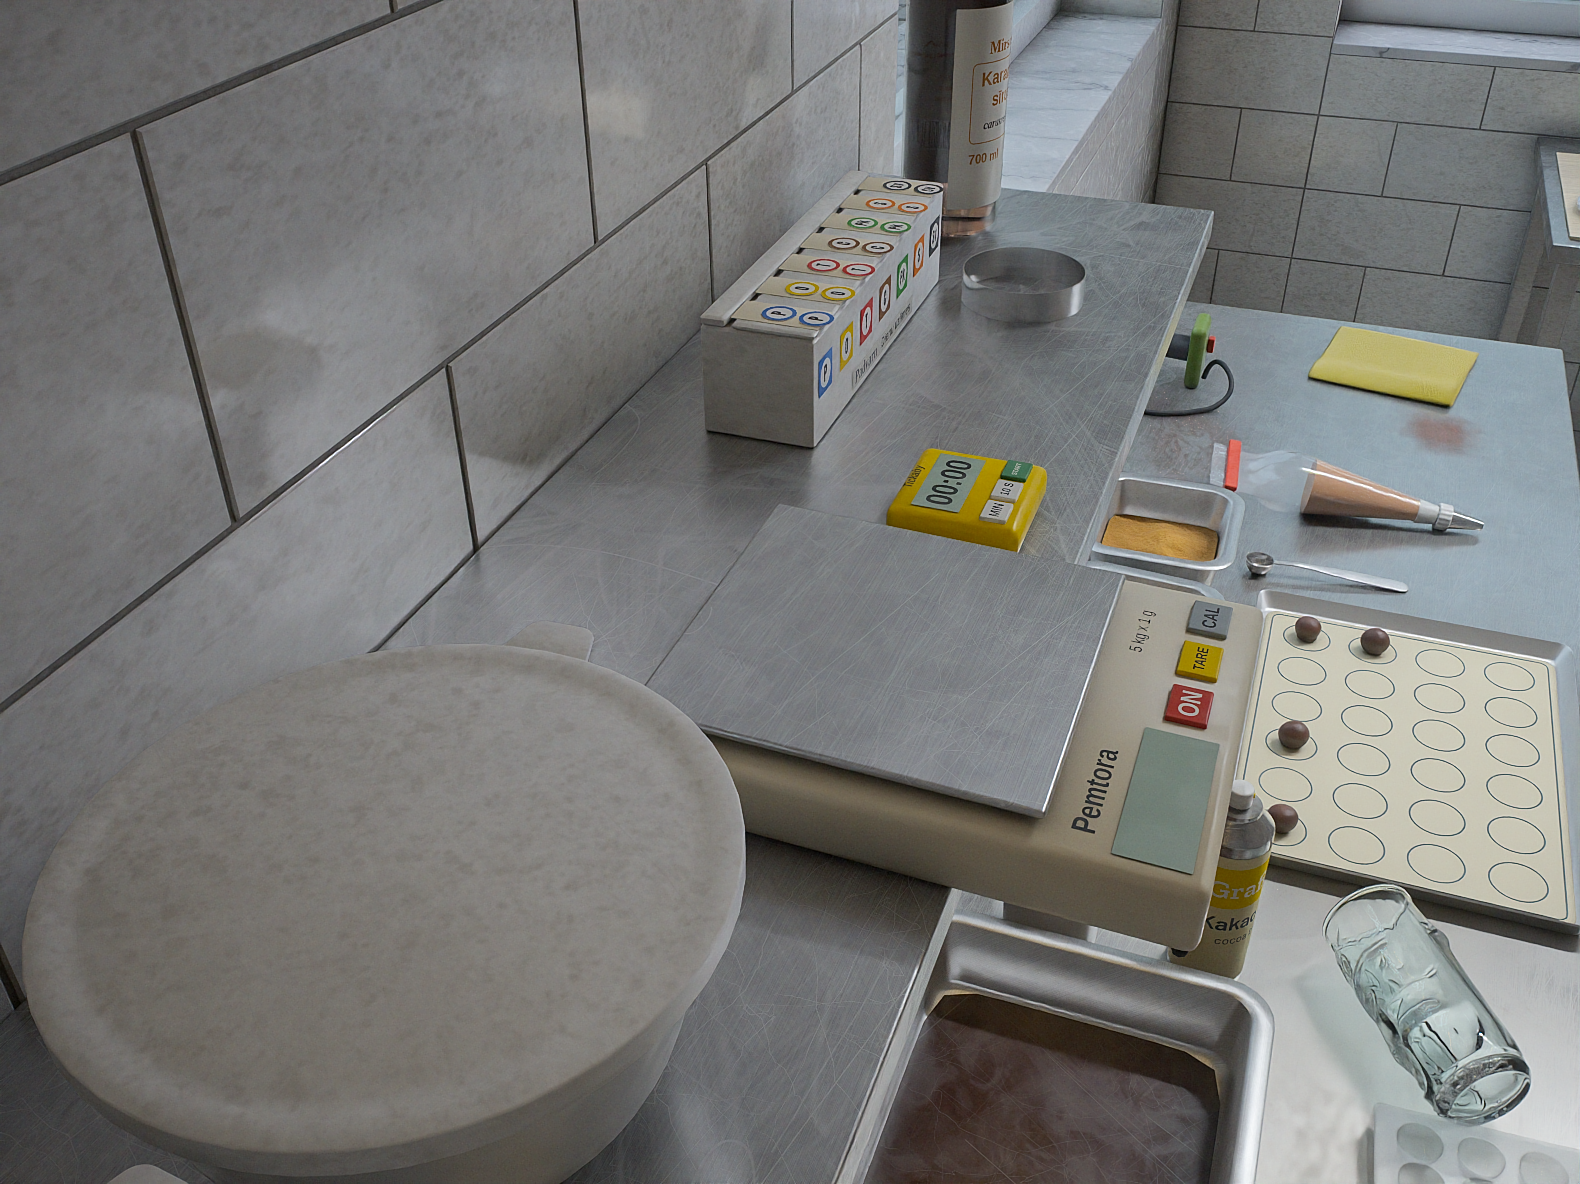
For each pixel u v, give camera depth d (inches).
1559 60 108.99
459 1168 14.49
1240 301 126.89
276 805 16.99
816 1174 17.35
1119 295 38.53
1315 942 46.08
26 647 18.57
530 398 29.59
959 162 40.39
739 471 31.10
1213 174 122.04
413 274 24.94
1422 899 47.36
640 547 28.69
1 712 18.45
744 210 38.43
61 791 19.59
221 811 16.92
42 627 18.75
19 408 17.76
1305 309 125.30
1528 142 112.57
